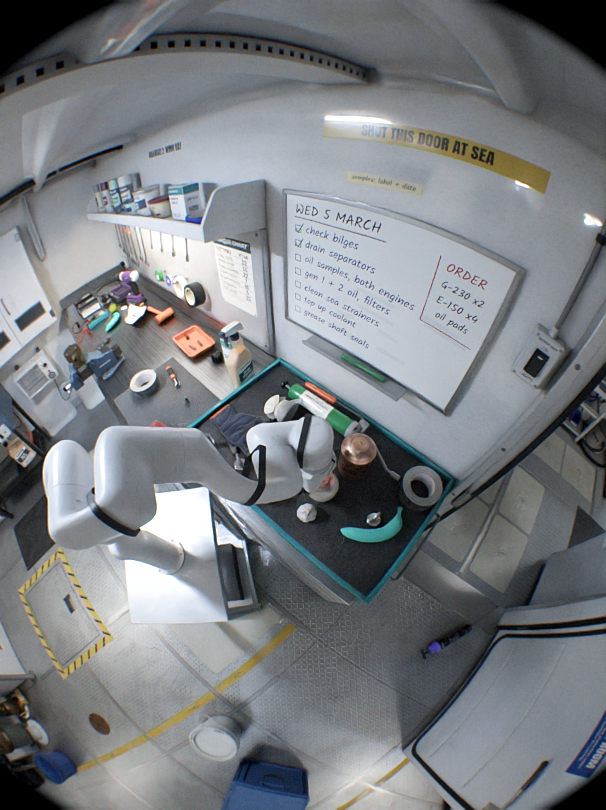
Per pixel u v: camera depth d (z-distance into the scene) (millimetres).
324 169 460
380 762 739
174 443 374
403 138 315
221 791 545
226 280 962
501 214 313
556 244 276
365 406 927
